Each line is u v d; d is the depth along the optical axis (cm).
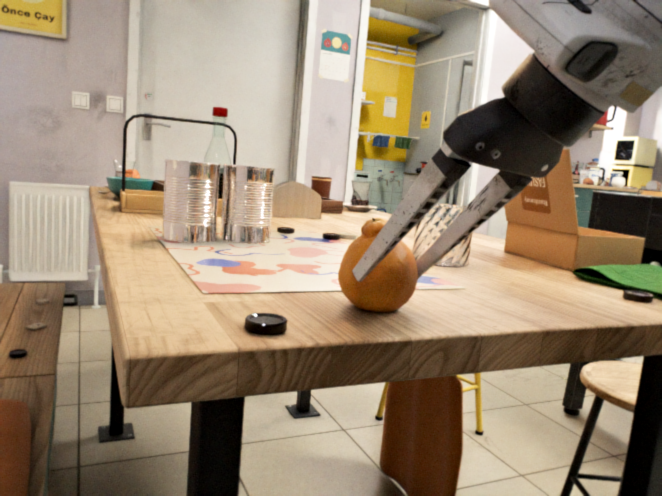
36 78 275.7
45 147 282.3
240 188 77.3
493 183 44.2
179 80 311.4
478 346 43.7
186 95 314.3
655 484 76.0
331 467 160.7
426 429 141.9
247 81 327.4
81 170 291.1
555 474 167.7
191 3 307.3
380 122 672.2
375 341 39.7
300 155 339.5
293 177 344.1
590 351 49.3
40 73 276.0
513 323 47.8
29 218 275.6
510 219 93.3
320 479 154.0
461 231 46.3
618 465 176.5
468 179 398.9
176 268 58.4
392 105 675.1
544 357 47.0
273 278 56.9
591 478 134.6
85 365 219.5
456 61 604.0
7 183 278.0
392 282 44.9
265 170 78.0
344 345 38.6
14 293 151.3
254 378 36.0
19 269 278.3
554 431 197.0
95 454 156.8
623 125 664.9
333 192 354.3
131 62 291.4
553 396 229.6
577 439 192.3
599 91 31.8
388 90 669.6
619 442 192.7
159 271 56.2
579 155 438.9
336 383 38.7
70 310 290.2
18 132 276.3
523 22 29.5
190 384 34.3
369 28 645.8
